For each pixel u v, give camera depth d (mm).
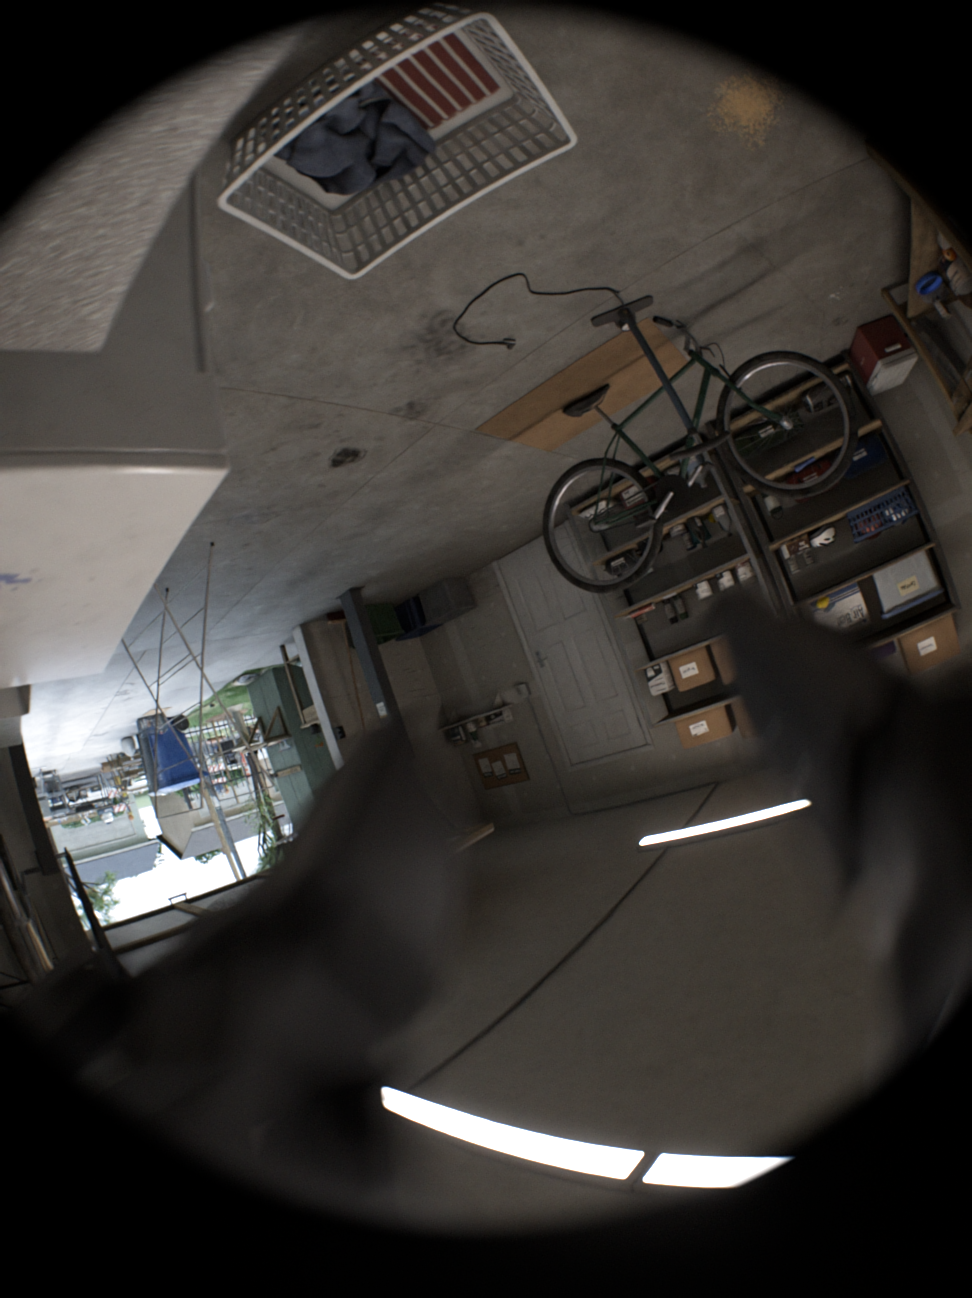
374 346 1762
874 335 2416
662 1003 1559
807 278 1914
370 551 3842
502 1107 1224
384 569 4364
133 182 201
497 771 5550
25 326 252
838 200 1339
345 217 1094
